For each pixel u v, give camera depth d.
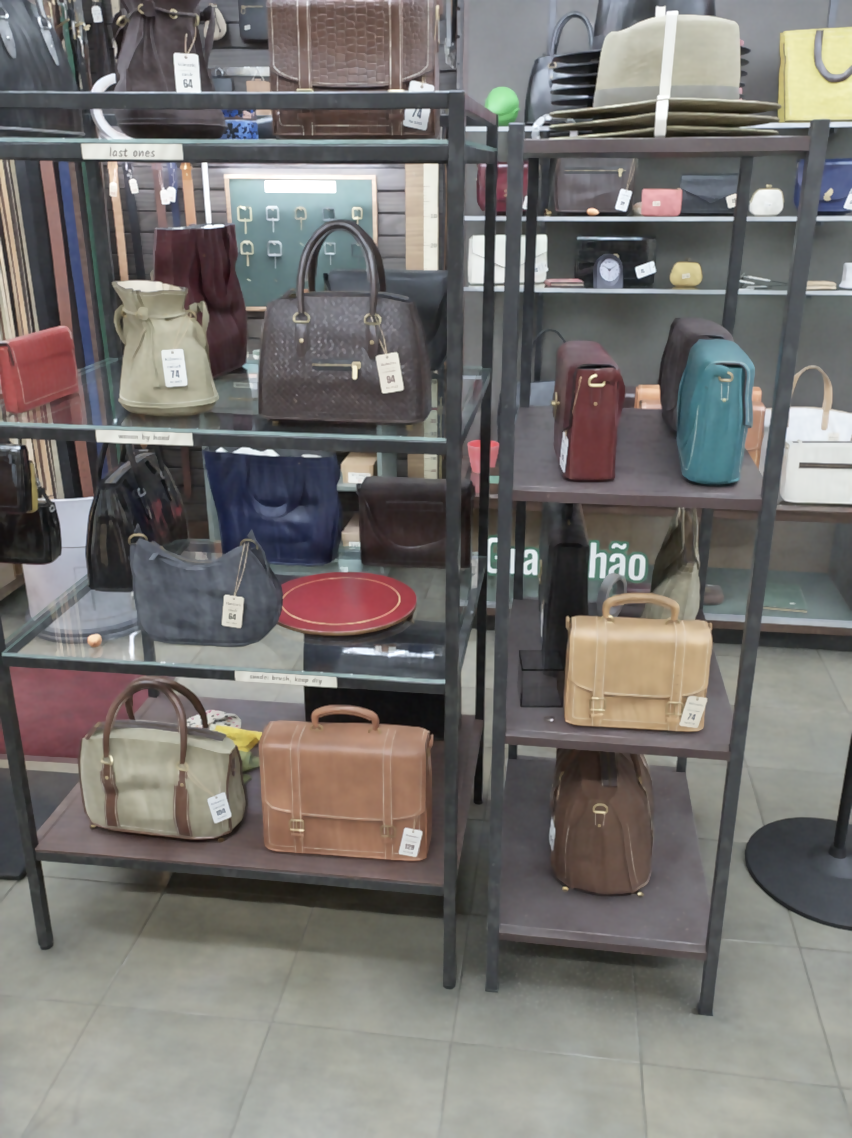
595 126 1.457
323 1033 1.844
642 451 1.787
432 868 1.900
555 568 1.837
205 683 3.095
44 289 2.999
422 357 1.581
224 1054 1.803
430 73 1.434
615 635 1.689
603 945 1.864
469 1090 1.732
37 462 3.202
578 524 1.918
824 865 2.232
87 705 2.958
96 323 3.146
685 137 1.420
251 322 3.886
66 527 3.226
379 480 2.152
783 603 3.377
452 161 1.407
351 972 1.982
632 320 3.456
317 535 2.157
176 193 3.714
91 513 1.997
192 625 1.789
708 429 1.540
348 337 1.566
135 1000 1.920
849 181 3.046
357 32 1.418
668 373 1.930
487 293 2.056
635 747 1.707
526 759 2.436
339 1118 1.683
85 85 2.927
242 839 1.983
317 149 1.428
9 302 3.003
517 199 1.418
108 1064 1.785
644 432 1.918
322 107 1.407
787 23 3.088
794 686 3.082
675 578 1.869
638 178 3.295
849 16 3.062
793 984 1.960
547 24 3.173
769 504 1.525
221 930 2.092
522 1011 1.893
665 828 2.183
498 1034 1.843
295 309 1.575
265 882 2.232
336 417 1.603
